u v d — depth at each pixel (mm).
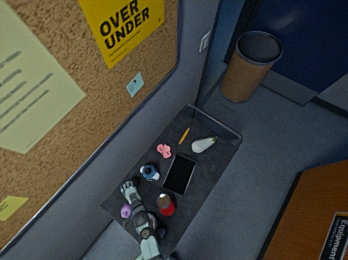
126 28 459
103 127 636
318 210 1220
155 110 989
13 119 353
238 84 1877
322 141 1904
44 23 304
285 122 2011
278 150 1883
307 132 1952
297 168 1800
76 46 375
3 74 297
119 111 663
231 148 1073
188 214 936
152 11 501
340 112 1991
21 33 285
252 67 1616
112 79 529
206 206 1691
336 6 1288
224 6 2879
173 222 923
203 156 1060
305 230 1213
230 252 1534
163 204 837
